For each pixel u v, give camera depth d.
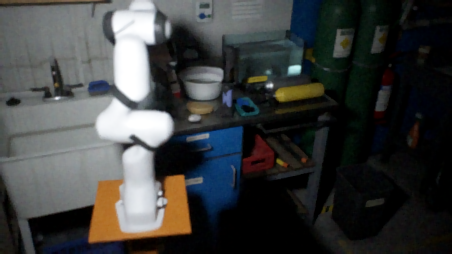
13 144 2.231
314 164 2.511
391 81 3.021
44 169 1.871
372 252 2.614
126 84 1.350
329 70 2.667
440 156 3.097
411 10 2.856
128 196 1.511
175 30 2.424
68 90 2.282
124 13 1.381
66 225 2.707
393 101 3.370
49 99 2.254
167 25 1.392
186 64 2.429
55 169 1.891
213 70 2.401
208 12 2.420
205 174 2.210
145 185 1.520
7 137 2.165
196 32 2.477
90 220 2.753
